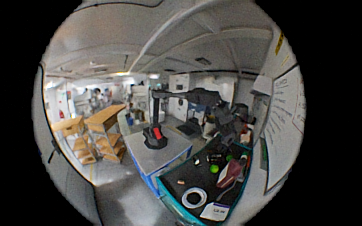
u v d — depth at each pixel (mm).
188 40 549
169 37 542
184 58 1139
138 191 703
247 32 149
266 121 290
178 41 612
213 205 107
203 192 199
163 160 458
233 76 1656
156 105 523
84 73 1024
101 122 881
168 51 822
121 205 364
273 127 153
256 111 717
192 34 457
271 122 192
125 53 761
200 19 237
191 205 144
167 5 162
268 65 227
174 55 1033
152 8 179
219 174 299
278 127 101
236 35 245
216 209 82
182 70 2099
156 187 645
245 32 162
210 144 597
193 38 500
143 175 873
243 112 184
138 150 528
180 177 335
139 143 608
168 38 560
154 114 540
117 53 700
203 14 185
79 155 699
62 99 888
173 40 597
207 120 1950
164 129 854
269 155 100
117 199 440
